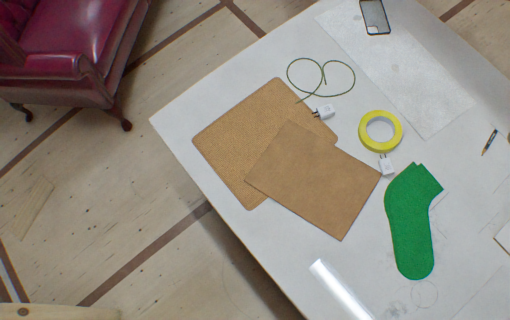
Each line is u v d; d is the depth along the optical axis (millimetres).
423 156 1141
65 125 2046
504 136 1163
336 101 1207
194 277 1757
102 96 1727
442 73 1240
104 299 1709
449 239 1053
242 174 1122
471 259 1032
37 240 1806
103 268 1764
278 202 1088
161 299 1717
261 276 1760
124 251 1796
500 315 967
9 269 1744
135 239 1818
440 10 2307
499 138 1161
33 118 2068
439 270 1024
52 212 1862
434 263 1031
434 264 1030
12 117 2075
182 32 2255
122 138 2011
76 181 1925
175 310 1700
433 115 1185
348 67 1251
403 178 1113
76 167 1953
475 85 1228
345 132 1170
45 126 2047
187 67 2163
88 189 1909
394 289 1008
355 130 1172
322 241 1057
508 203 1087
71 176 1935
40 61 1467
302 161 1128
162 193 1902
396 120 1156
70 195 1897
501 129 1172
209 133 1168
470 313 973
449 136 1164
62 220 1847
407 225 1065
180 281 1749
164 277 1755
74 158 1972
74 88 1668
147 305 1705
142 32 2267
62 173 1941
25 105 2103
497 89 1224
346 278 1021
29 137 2023
